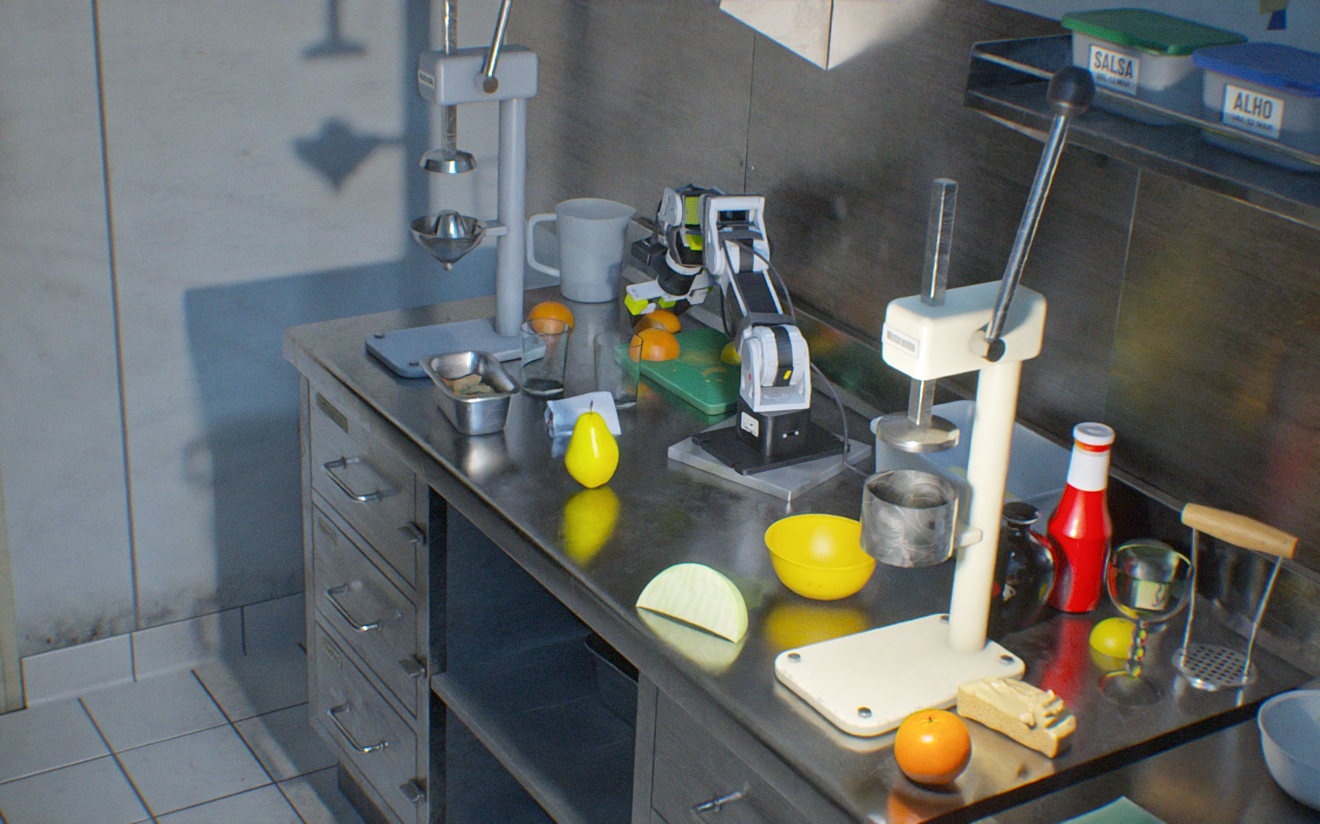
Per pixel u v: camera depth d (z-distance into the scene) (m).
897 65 2.561
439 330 2.893
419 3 3.408
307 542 3.060
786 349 2.470
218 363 3.449
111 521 3.446
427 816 2.813
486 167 3.606
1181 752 1.922
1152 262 2.225
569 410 2.592
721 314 2.729
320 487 2.964
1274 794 1.860
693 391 2.718
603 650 2.662
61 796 3.232
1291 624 2.110
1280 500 2.121
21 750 3.353
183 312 3.376
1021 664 2.040
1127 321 2.276
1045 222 2.368
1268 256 2.076
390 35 3.400
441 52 2.678
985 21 2.398
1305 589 2.084
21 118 3.097
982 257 2.481
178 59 3.204
